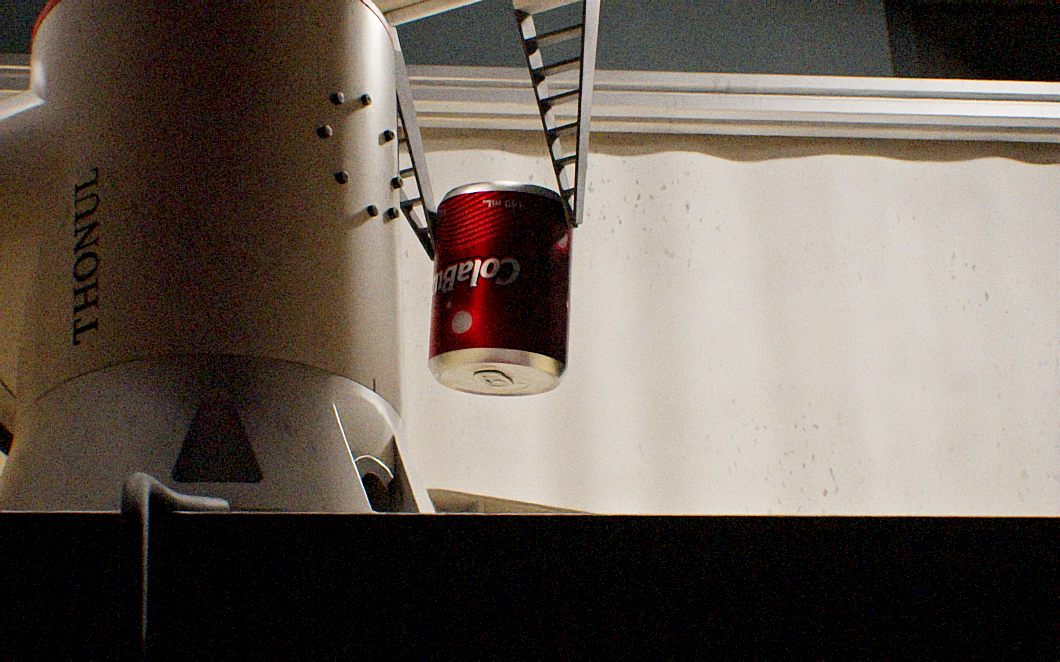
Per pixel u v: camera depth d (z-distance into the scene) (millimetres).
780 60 2468
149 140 762
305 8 795
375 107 805
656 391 2209
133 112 769
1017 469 2208
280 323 738
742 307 2264
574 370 2209
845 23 2497
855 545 658
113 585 629
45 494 707
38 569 628
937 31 2575
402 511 737
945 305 2285
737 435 2199
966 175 2351
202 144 760
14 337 788
